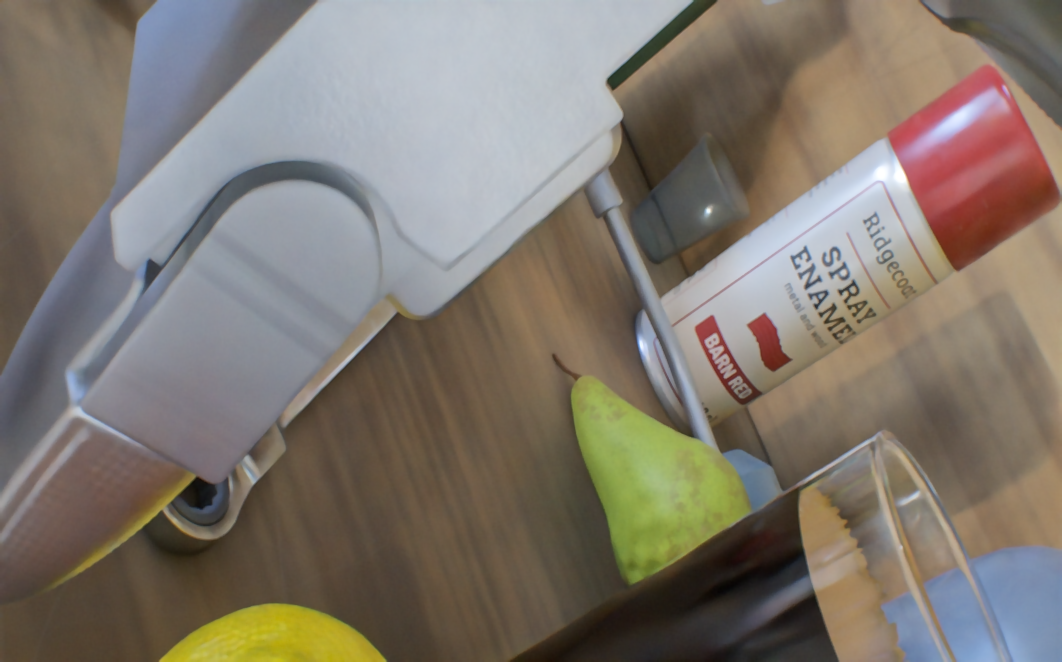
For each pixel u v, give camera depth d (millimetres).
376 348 325
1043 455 546
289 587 250
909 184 450
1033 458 548
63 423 83
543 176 79
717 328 495
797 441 612
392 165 75
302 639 160
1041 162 428
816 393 606
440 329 363
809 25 605
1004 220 443
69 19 271
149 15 90
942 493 572
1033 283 547
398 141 74
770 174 618
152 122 76
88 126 260
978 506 562
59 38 264
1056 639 264
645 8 73
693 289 510
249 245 76
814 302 474
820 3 602
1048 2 58
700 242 641
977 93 442
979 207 440
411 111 73
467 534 323
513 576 334
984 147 434
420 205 78
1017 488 552
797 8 609
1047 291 544
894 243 455
